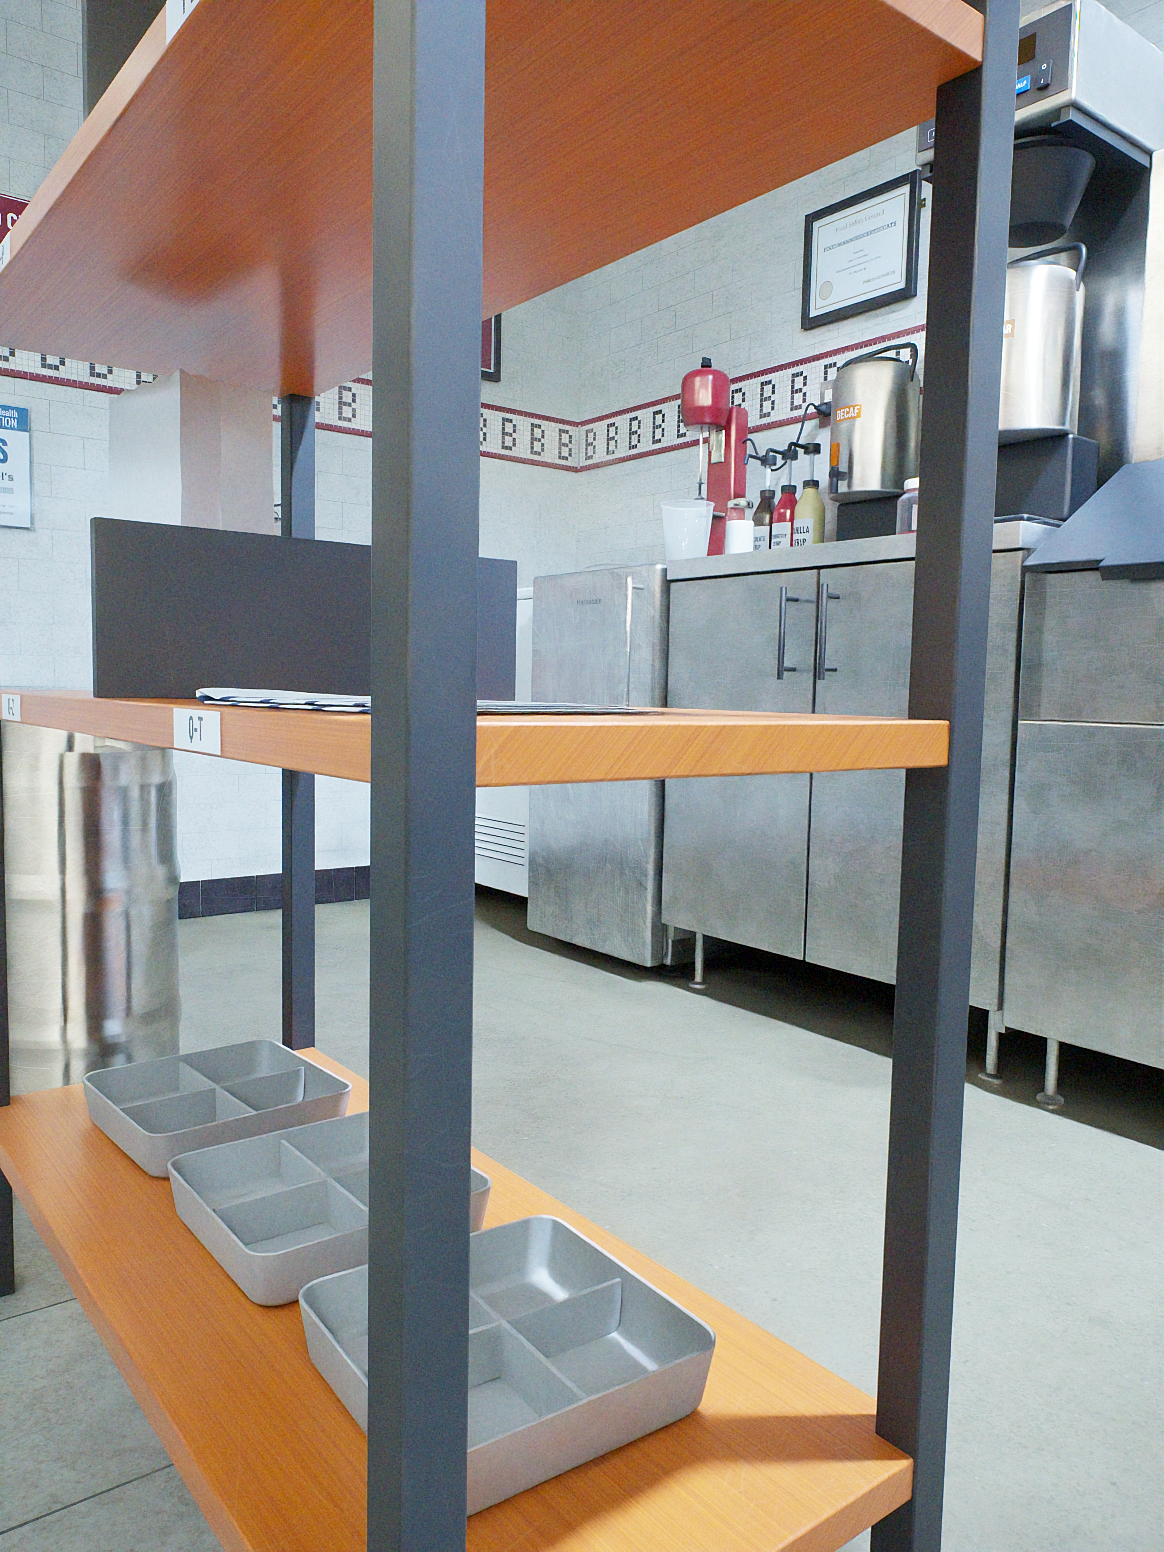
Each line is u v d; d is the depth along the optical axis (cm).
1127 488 174.5
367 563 86.6
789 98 60.9
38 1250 124.2
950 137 58.9
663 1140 158.1
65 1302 114.0
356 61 58.2
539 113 63.1
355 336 104.4
